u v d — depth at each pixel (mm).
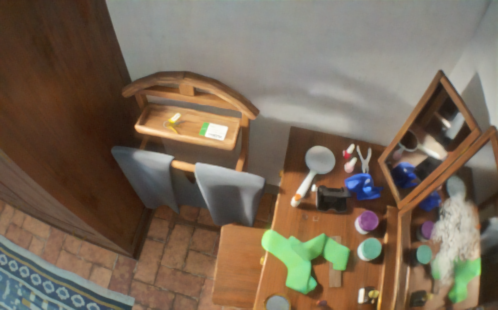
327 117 1153
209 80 882
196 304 1507
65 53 760
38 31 617
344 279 890
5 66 536
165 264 1620
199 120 1043
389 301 810
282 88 1079
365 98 1013
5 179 924
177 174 1205
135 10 894
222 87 886
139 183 1259
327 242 952
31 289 1440
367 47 830
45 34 648
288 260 923
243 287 1151
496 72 541
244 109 907
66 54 766
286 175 1085
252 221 1305
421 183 822
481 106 611
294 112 1176
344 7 738
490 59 568
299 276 887
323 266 915
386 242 918
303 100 1106
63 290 1470
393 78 899
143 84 923
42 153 753
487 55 581
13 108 599
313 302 853
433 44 737
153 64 1111
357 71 922
